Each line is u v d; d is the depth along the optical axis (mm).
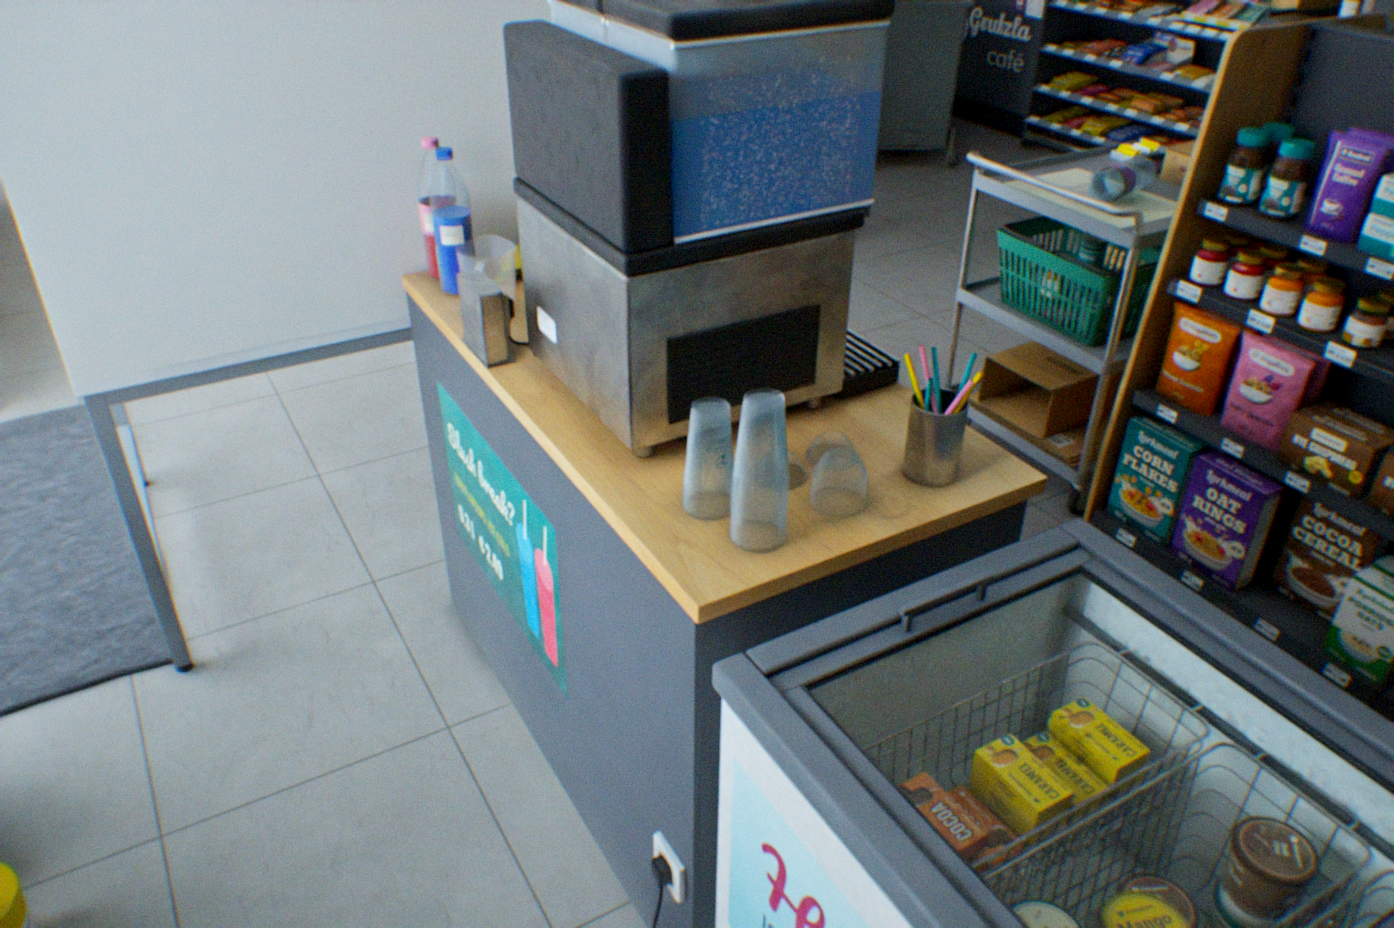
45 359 3920
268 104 2033
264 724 2396
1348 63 2360
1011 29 6325
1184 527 2669
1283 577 2572
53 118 1869
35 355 3947
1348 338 2251
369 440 3446
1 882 1807
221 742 2349
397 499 3161
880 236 5071
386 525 3049
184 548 2949
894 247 4949
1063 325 3034
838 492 1589
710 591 1390
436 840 2134
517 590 2142
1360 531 2372
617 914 1997
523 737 2369
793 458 1669
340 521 3064
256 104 2022
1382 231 2157
